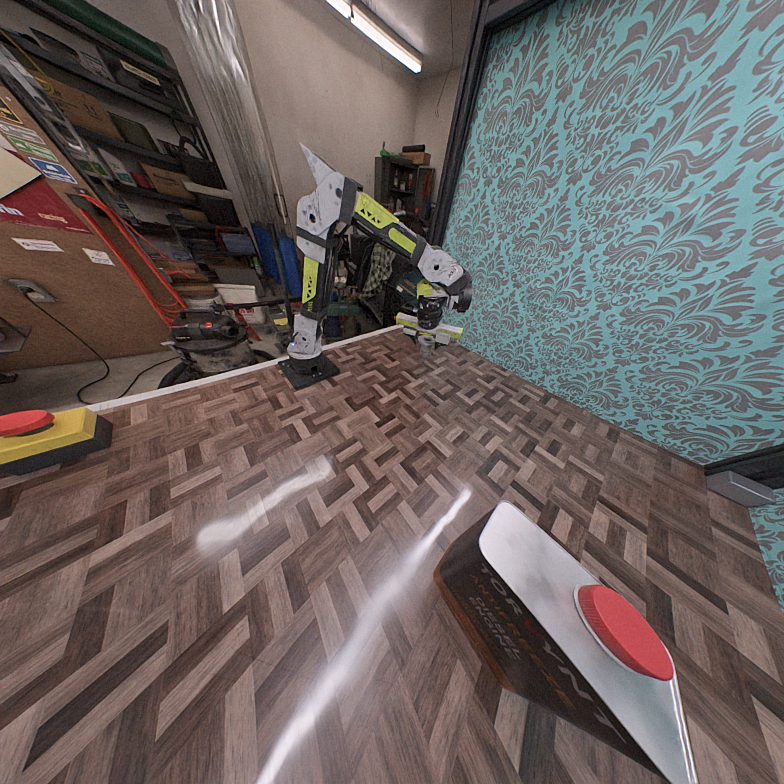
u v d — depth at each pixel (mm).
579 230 532
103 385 1623
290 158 3534
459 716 255
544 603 178
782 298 424
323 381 620
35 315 1572
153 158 2909
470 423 556
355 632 279
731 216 425
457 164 662
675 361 506
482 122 607
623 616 168
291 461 427
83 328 1680
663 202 456
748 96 401
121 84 2458
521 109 550
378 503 384
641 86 448
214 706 249
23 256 1454
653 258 478
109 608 291
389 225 378
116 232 1538
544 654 183
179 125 2908
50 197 1401
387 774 235
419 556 336
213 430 465
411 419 544
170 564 314
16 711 257
